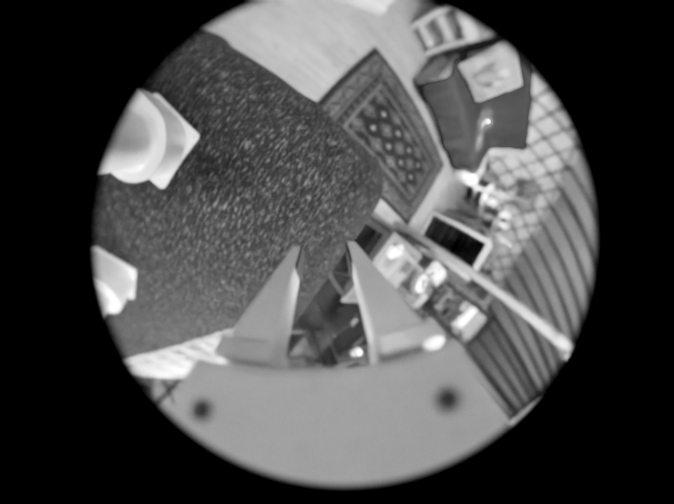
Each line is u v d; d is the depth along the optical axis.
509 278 2.392
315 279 0.479
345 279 1.555
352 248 0.127
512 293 2.068
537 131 0.937
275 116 0.223
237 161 0.230
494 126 0.971
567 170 0.828
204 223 0.243
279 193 0.304
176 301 0.259
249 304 0.394
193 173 0.192
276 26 0.330
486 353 1.957
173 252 0.221
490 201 1.542
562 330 0.637
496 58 0.340
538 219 1.626
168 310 0.250
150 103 0.067
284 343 0.061
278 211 0.322
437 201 1.771
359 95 0.758
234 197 0.258
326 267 0.479
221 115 0.171
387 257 0.941
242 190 0.261
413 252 1.091
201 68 0.106
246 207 0.281
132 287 0.163
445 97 0.747
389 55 0.647
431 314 3.819
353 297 0.970
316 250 0.424
